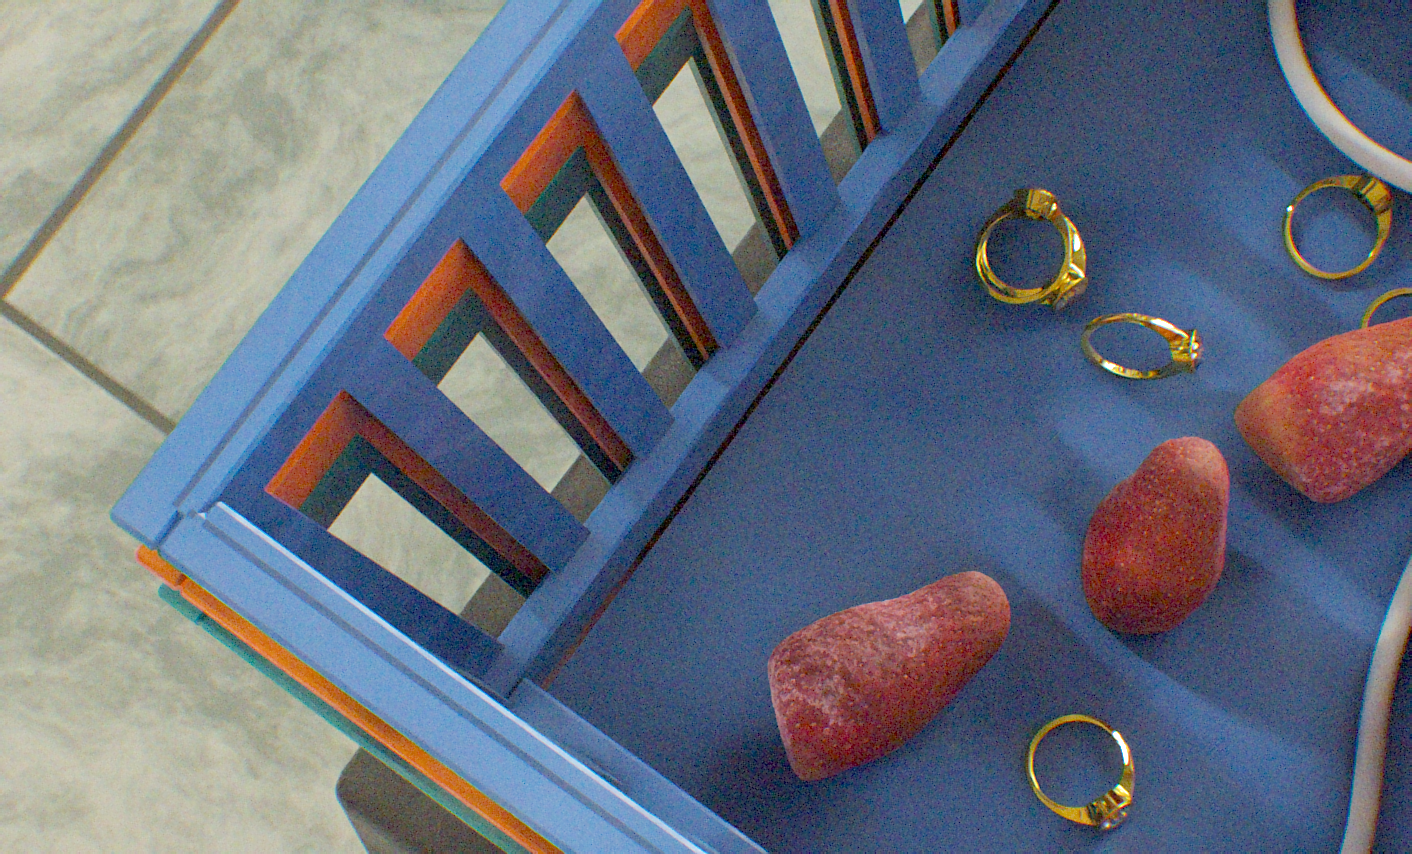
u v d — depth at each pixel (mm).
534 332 670
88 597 1144
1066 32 807
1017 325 792
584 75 620
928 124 764
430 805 826
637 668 775
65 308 1165
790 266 757
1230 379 789
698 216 699
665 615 778
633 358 1161
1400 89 804
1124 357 790
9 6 1188
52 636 1141
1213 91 804
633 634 777
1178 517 738
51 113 1180
